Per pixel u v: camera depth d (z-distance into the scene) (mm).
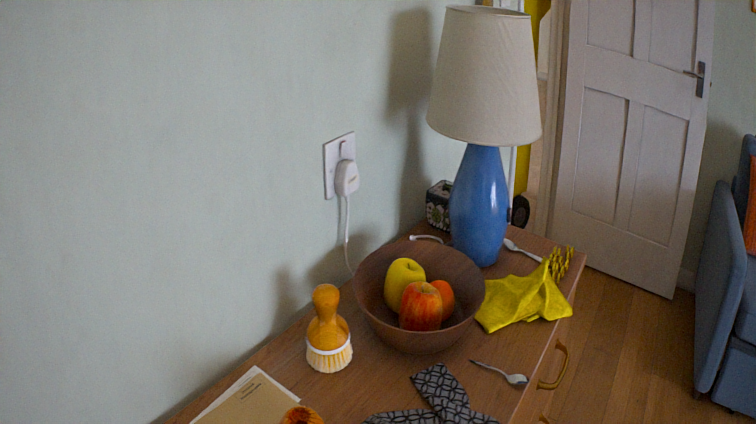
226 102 629
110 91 474
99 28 442
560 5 2165
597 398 1616
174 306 616
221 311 695
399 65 961
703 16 1590
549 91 2361
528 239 1039
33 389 426
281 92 713
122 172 511
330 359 708
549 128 2419
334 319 715
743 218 1621
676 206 1947
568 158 2340
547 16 6194
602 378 1703
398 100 983
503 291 837
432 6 1022
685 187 1883
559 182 2414
